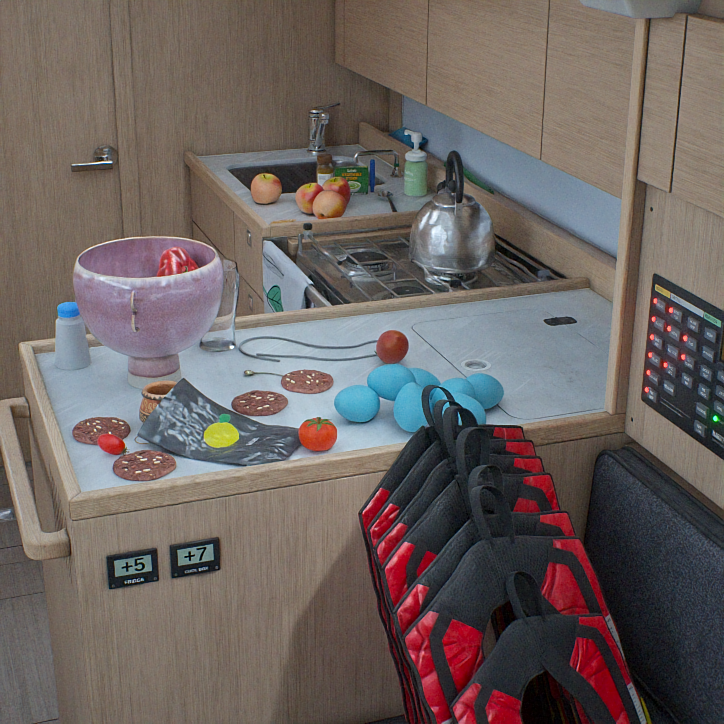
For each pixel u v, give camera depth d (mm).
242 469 1833
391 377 2016
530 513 1752
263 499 1849
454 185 2762
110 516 1775
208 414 1980
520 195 3114
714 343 1762
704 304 1773
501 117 2759
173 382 2020
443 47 3000
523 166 3079
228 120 3697
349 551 1933
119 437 1958
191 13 3551
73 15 3446
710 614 1729
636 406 1985
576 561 1729
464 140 3381
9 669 2917
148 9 3507
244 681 1953
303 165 3696
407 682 1780
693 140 1723
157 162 3669
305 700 2007
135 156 3633
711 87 1669
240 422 1998
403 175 3513
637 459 1964
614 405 2004
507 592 1648
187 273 2022
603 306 2540
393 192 3344
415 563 1681
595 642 1682
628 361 1985
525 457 1867
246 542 1866
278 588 1914
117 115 3574
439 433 1829
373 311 2486
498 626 1975
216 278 2075
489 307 2530
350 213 3155
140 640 1864
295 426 2015
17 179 3552
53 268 3677
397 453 1900
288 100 3737
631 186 1871
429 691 1558
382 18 3342
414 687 1732
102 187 3642
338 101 3790
